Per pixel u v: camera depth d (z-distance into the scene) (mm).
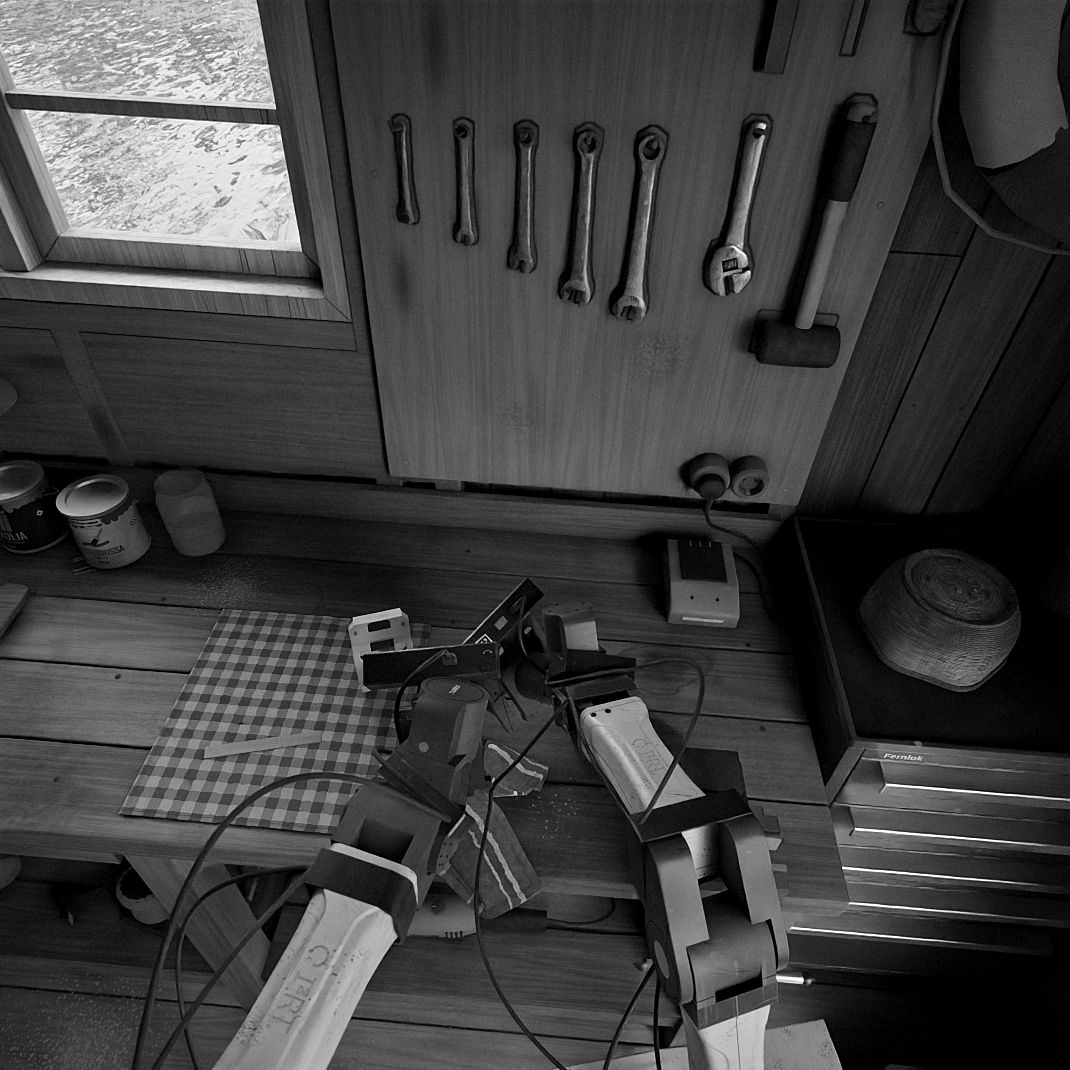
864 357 1124
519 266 1003
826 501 1316
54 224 1081
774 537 1291
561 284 1016
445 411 1170
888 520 1338
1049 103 772
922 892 1227
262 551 1264
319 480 1364
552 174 921
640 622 1180
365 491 1284
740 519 1268
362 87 871
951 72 821
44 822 909
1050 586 1141
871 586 1174
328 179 958
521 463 1229
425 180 937
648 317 1040
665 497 1338
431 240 988
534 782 951
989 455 1229
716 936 551
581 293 1023
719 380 1100
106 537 1179
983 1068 1507
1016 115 776
